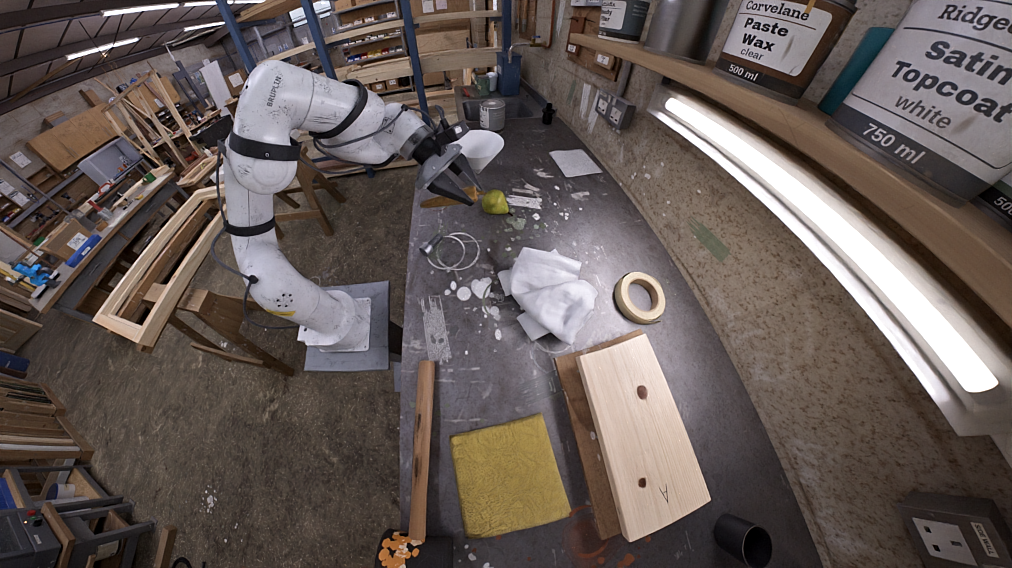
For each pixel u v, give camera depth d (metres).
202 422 0.603
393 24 1.314
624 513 0.119
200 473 0.414
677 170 0.406
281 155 0.200
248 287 0.222
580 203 0.600
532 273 0.418
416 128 0.369
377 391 0.886
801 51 0.067
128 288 0.467
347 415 0.786
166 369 0.756
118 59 2.152
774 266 0.195
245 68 5.980
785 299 0.170
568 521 0.144
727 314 0.271
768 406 0.149
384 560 0.099
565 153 0.779
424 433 0.241
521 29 1.233
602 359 0.278
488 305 0.423
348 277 1.399
